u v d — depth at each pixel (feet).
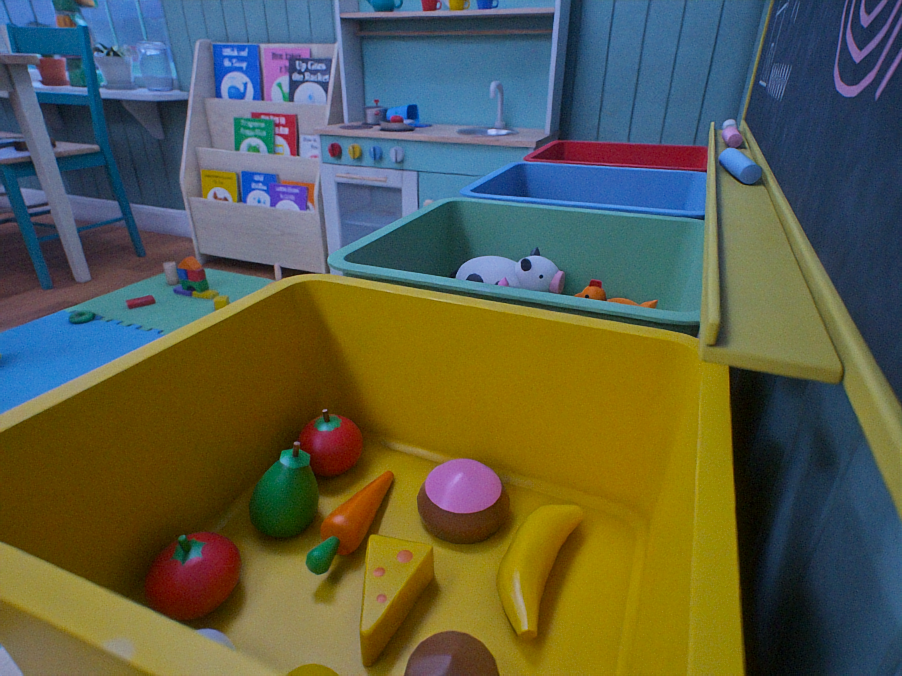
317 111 6.474
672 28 5.155
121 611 0.571
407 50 6.071
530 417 1.324
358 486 1.380
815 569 0.950
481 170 5.312
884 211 0.739
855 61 1.054
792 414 1.263
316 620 1.054
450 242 2.317
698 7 5.023
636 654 0.929
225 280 6.848
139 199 8.737
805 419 1.158
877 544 0.745
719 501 0.714
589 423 1.267
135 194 8.725
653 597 0.888
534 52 5.587
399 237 1.910
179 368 1.123
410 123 5.554
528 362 1.275
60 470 0.935
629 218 2.045
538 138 5.155
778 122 1.885
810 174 1.223
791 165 1.474
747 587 1.389
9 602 0.588
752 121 2.816
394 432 1.515
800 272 1.026
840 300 0.837
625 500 1.299
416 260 2.053
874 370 0.649
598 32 5.391
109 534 1.031
